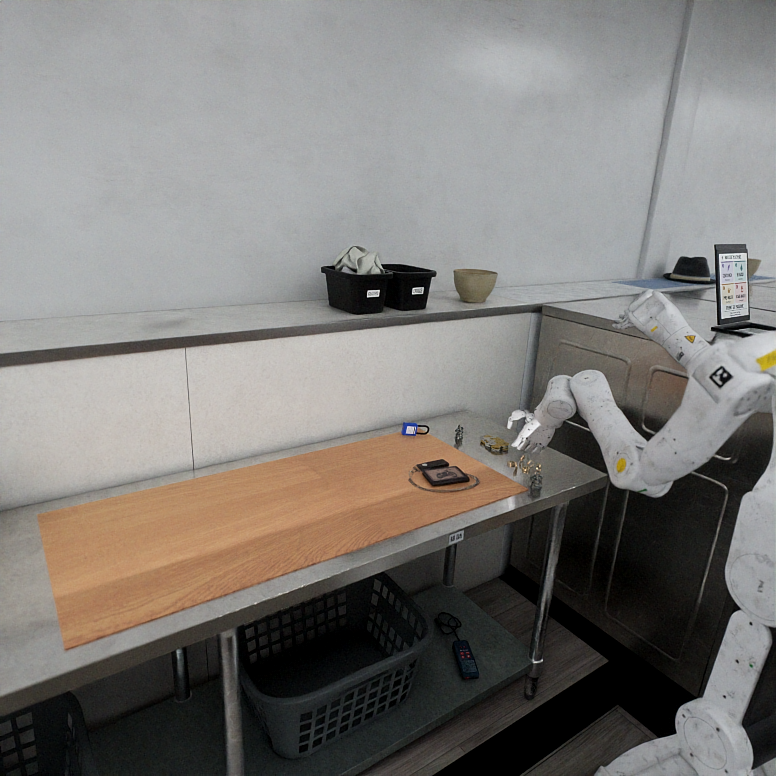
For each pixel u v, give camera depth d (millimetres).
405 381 1914
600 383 1359
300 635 1983
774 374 938
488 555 2458
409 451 1735
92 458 1420
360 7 1819
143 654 972
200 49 1603
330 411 1779
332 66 1824
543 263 2631
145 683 1692
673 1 2608
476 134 2212
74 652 943
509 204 2411
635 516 1948
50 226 1527
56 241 1544
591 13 2358
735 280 1864
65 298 1595
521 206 2452
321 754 1521
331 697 1443
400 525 1343
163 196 1659
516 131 2318
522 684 1983
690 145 2993
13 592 1073
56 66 1436
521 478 1604
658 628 1939
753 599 1131
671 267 3224
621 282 2846
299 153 1846
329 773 1472
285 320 1683
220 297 1838
